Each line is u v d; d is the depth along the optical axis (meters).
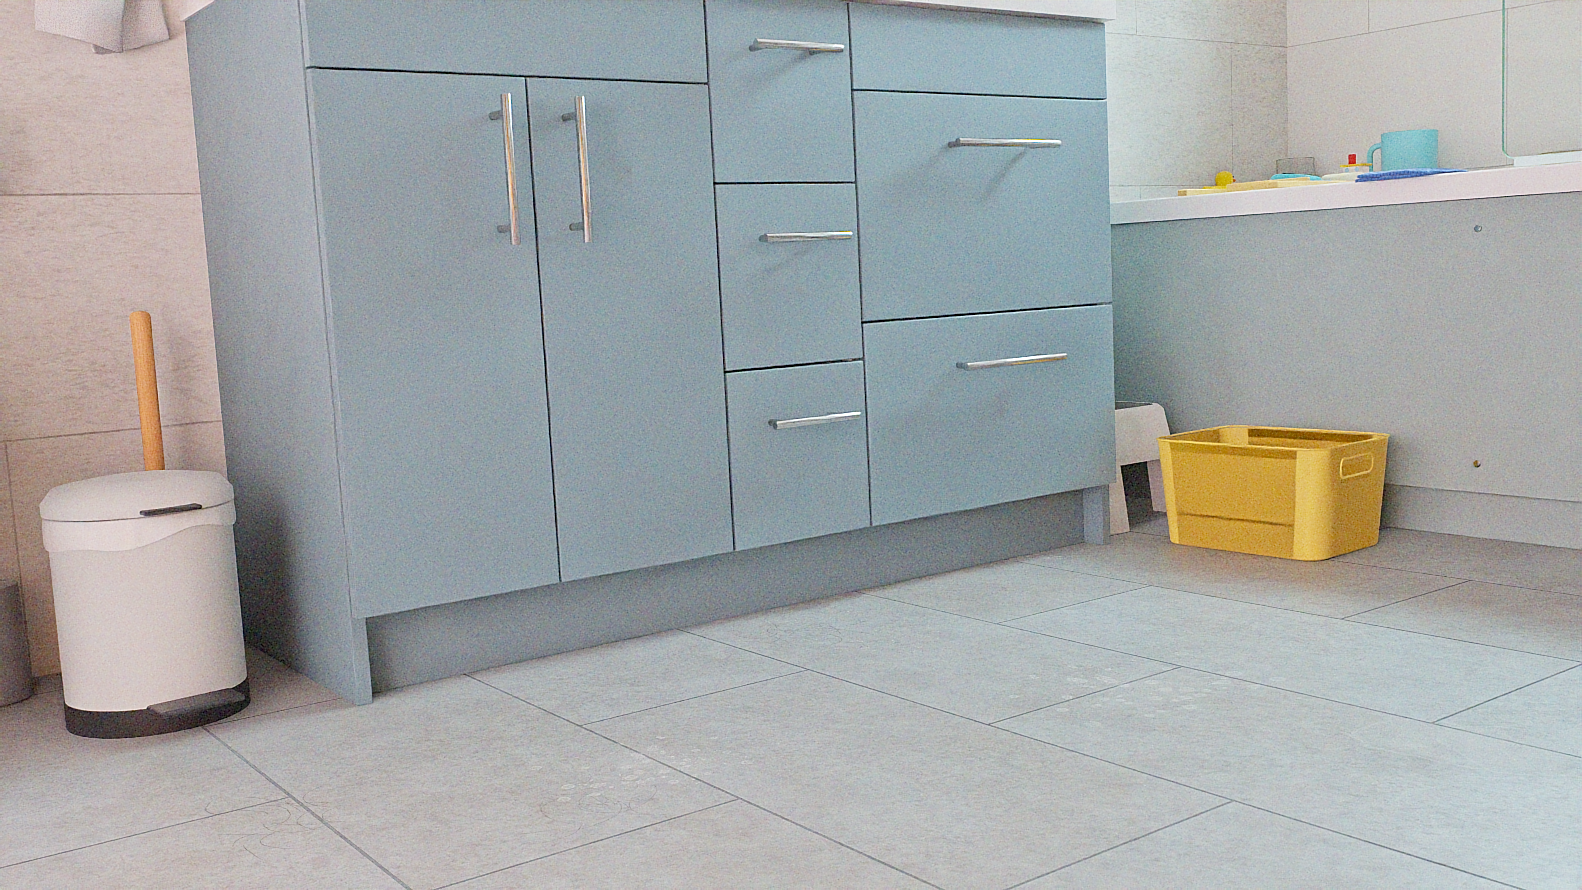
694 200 1.880
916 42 2.079
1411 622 1.822
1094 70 2.293
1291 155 3.327
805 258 1.989
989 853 1.174
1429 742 1.384
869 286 2.057
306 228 1.643
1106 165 2.323
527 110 1.743
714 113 1.889
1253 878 1.104
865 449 2.071
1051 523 2.383
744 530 1.958
